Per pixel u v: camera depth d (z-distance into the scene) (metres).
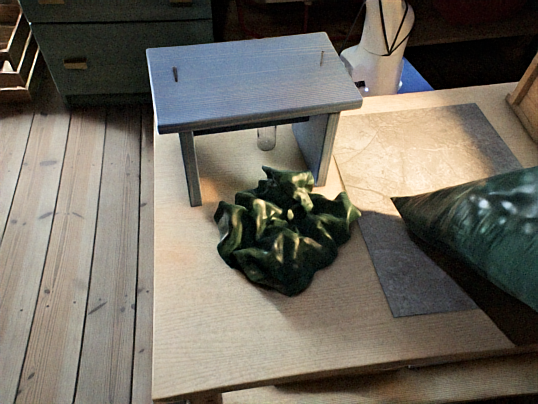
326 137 0.748
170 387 0.612
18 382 1.256
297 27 2.126
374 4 0.999
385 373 1.091
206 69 0.726
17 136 1.862
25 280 1.447
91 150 1.826
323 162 0.796
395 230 0.786
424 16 2.205
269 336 0.659
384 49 1.077
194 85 0.699
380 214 0.808
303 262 0.722
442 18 2.194
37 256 1.504
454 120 0.980
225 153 0.903
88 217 1.610
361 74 1.143
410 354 0.650
